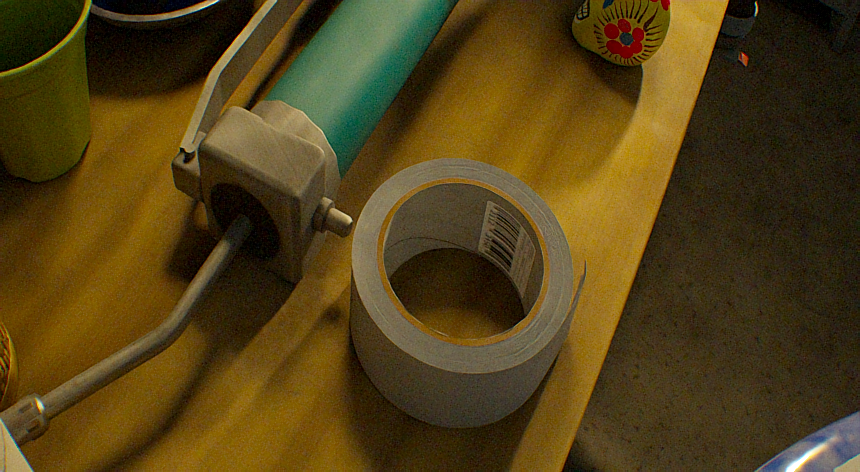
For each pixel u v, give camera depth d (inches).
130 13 19.51
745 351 60.95
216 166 14.62
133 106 18.42
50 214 16.36
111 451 13.58
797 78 82.00
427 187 15.53
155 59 19.41
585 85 20.53
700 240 67.03
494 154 18.75
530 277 15.74
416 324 13.74
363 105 16.63
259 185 14.39
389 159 18.30
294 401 14.63
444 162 15.95
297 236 14.97
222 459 13.80
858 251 68.54
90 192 16.82
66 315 15.02
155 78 19.03
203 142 14.72
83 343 14.72
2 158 16.31
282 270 15.69
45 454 13.33
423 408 14.34
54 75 14.85
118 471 13.38
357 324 14.64
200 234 16.53
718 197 70.21
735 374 59.63
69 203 16.58
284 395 14.67
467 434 14.64
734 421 57.24
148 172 17.32
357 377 15.07
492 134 19.12
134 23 18.42
